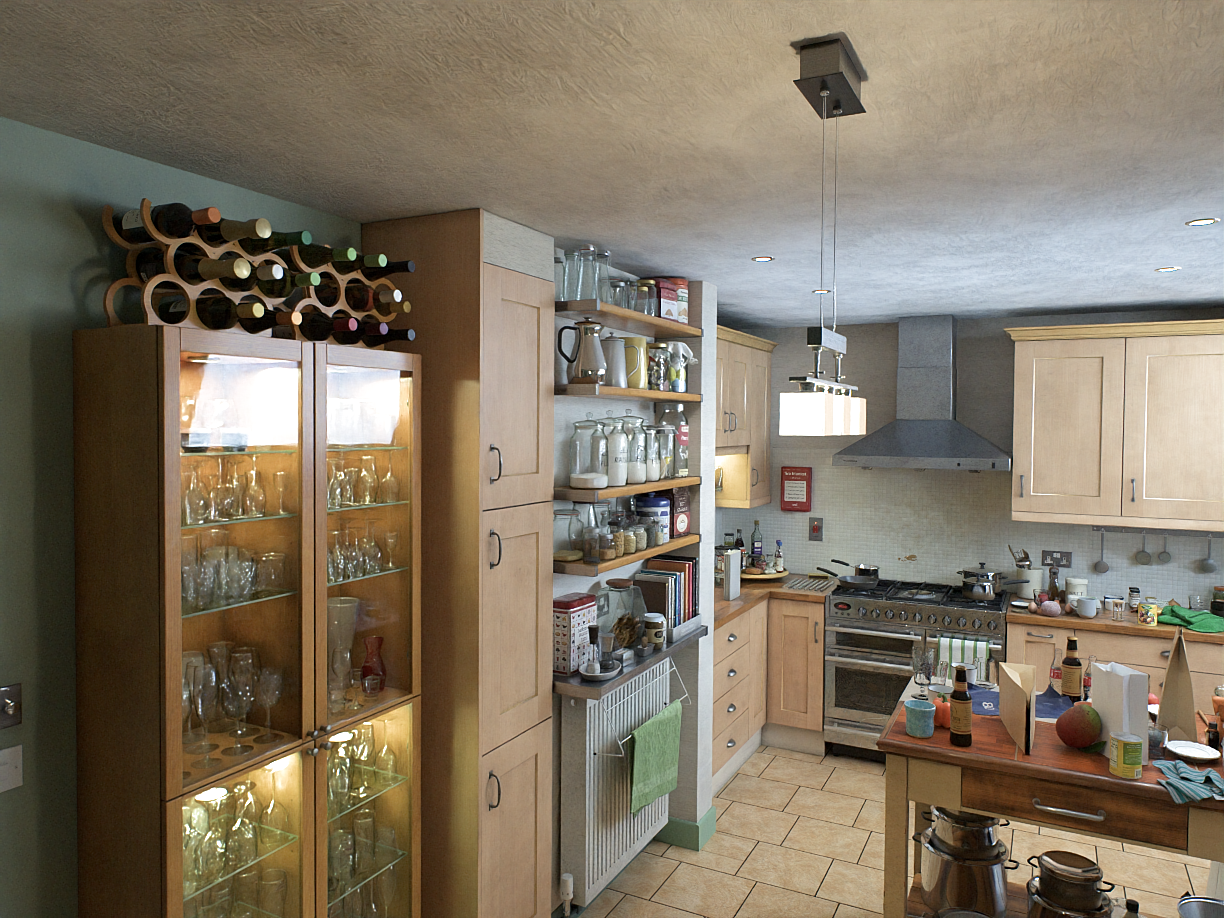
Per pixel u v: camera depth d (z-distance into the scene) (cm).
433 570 253.9
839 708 466.9
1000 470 436.8
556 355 299.9
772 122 173.6
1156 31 132.5
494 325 251.0
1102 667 249.4
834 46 136.0
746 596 465.1
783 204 238.0
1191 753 243.7
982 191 223.4
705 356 369.0
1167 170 203.9
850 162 199.6
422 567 255.8
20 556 178.5
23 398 178.4
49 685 184.2
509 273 257.4
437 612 253.5
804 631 475.8
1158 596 448.8
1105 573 459.7
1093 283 364.6
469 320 246.0
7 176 174.9
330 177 215.1
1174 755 246.4
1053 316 468.8
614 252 306.5
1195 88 154.6
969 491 489.9
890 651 454.7
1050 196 227.7
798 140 184.5
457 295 247.7
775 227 265.8
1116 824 231.5
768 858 363.5
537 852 278.1
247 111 169.7
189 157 199.6
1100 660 409.7
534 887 278.1
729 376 467.9
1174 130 176.5
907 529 505.9
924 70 147.7
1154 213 244.9
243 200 225.7
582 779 299.2
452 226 248.0
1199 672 392.0
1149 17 128.0
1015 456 448.5
